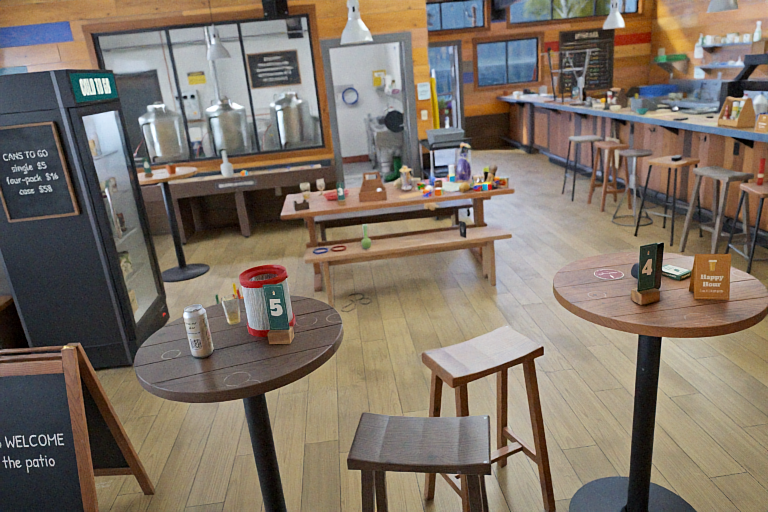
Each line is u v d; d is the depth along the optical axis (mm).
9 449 2170
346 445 2843
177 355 1695
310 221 4934
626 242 5360
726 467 2452
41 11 6347
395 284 4882
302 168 6735
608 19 7503
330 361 3687
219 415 3206
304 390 3377
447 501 2417
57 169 3383
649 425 2014
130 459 2489
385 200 4723
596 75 11407
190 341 1642
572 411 2936
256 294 1725
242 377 1533
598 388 3112
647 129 6509
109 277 3648
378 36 6773
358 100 11144
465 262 5247
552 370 3332
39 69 6535
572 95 9032
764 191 3866
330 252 4468
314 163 7127
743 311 1625
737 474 2406
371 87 11089
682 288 1817
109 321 3743
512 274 4850
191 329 1623
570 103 8042
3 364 2127
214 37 6242
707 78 9779
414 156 7280
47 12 6356
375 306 4471
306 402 3251
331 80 6887
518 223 6297
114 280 3659
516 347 2147
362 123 11294
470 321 4057
